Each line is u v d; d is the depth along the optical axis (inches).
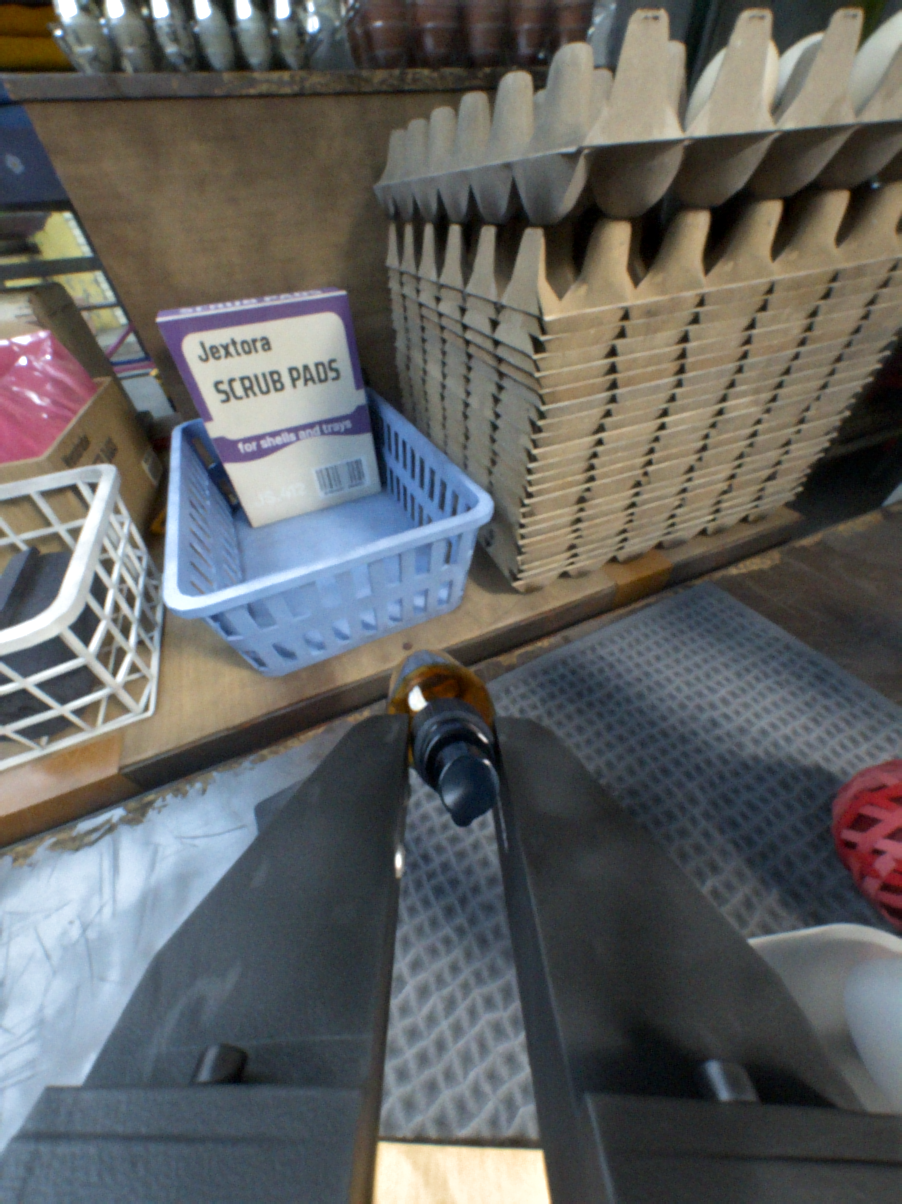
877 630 11.52
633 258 9.73
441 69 13.37
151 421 26.09
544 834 3.06
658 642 11.59
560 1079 1.99
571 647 11.66
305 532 16.61
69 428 14.22
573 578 13.85
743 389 10.54
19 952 7.67
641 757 9.33
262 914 2.53
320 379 14.50
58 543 14.26
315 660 11.91
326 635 11.26
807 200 10.61
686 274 8.49
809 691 10.22
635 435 10.29
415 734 4.13
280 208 14.08
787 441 13.17
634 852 2.95
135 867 8.53
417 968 7.04
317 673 11.74
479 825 8.55
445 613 13.09
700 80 8.63
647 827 8.32
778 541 16.01
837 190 8.84
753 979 2.26
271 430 14.91
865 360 11.41
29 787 9.90
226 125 12.50
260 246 14.50
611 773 9.12
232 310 12.31
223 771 9.86
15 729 9.51
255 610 13.55
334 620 10.93
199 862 8.51
